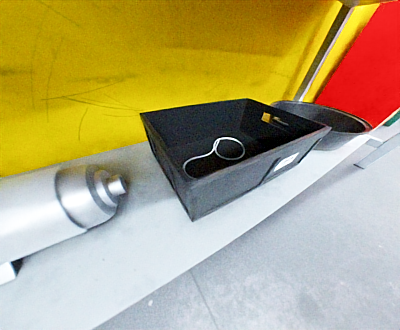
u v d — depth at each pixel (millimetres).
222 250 374
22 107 315
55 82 316
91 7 264
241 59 526
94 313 166
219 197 248
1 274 181
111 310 170
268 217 456
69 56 298
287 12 476
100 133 460
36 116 341
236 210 300
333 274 328
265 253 369
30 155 393
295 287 308
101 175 239
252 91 683
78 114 388
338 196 529
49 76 304
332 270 335
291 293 300
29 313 161
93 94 374
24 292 177
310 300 289
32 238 164
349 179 608
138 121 501
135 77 398
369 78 752
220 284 313
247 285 312
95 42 304
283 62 645
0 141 335
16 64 266
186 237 252
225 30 423
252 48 514
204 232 261
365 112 823
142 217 280
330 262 349
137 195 323
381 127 1137
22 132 347
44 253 217
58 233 179
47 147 403
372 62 718
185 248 237
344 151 503
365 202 507
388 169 673
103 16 281
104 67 345
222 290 304
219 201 267
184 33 378
